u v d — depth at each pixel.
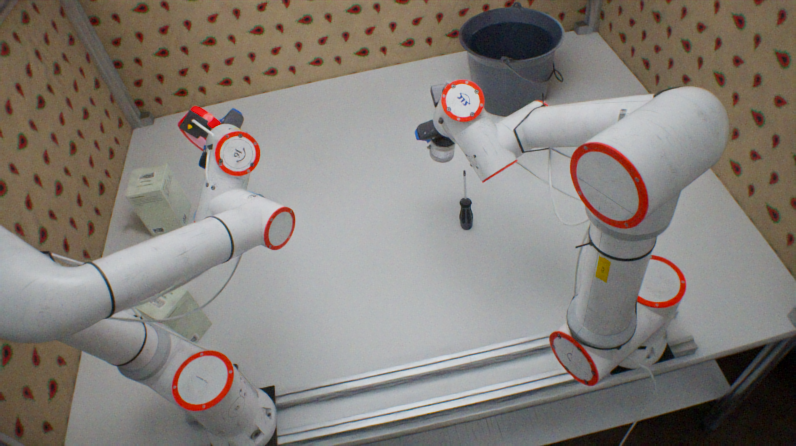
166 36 1.711
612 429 1.712
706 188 1.395
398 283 1.326
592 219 0.699
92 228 1.491
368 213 1.490
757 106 1.196
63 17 1.531
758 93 1.183
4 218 1.118
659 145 0.597
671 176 0.599
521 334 1.195
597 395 1.566
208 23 1.706
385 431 1.091
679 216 1.347
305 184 1.597
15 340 0.620
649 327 0.933
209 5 1.663
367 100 1.827
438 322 1.242
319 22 1.775
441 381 1.147
